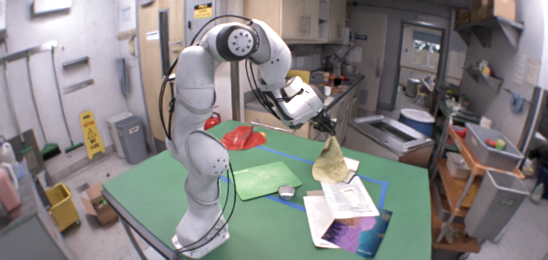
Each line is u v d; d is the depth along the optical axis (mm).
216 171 586
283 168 1182
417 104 5697
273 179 1093
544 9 619
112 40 2408
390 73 4641
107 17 2217
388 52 4485
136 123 2545
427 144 1583
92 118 2405
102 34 2245
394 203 936
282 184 1058
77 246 1367
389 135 1783
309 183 1086
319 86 2658
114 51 2491
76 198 1908
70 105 2113
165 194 964
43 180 1841
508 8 1029
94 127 2455
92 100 2391
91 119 2394
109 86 2576
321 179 1113
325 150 1115
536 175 2280
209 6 1492
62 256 756
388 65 4597
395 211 888
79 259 1259
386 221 834
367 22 3430
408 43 7327
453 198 1329
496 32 1535
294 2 1592
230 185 1057
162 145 2674
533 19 798
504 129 1380
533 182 2123
